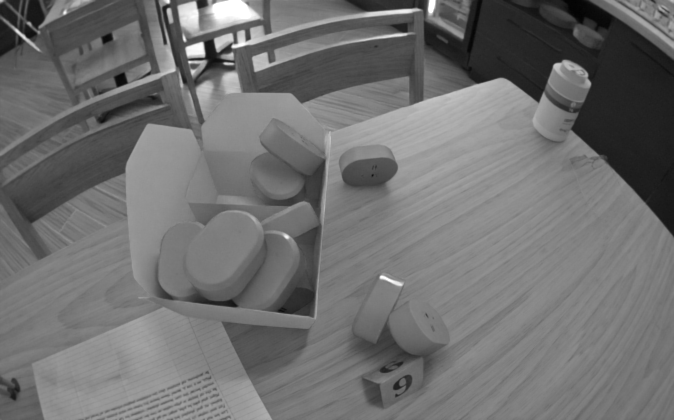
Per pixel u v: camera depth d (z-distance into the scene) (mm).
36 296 398
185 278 307
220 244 294
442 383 362
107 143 612
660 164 1132
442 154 584
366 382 365
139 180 322
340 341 395
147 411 326
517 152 596
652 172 1187
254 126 454
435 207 515
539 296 425
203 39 1523
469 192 534
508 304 420
